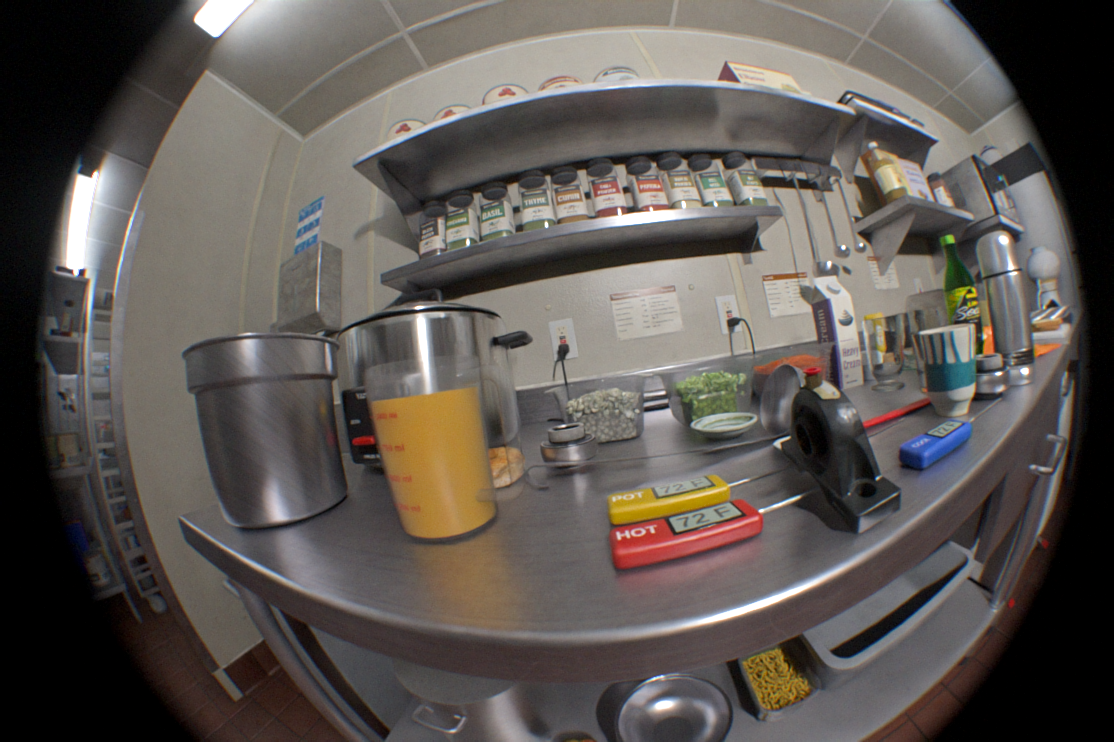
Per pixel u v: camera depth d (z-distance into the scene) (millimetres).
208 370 175
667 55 852
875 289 753
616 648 102
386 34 670
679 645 98
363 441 363
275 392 233
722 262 830
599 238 754
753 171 672
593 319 868
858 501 116
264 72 511
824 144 627
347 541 205
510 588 151
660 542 155
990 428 91
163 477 370
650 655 100
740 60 814
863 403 326
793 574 105
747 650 94
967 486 75
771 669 340
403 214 794
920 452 123
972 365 129
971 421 113
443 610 129
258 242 890
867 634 303
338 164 1003
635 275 858
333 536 211
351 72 793
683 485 225
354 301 960
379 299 946
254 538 175
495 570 172
